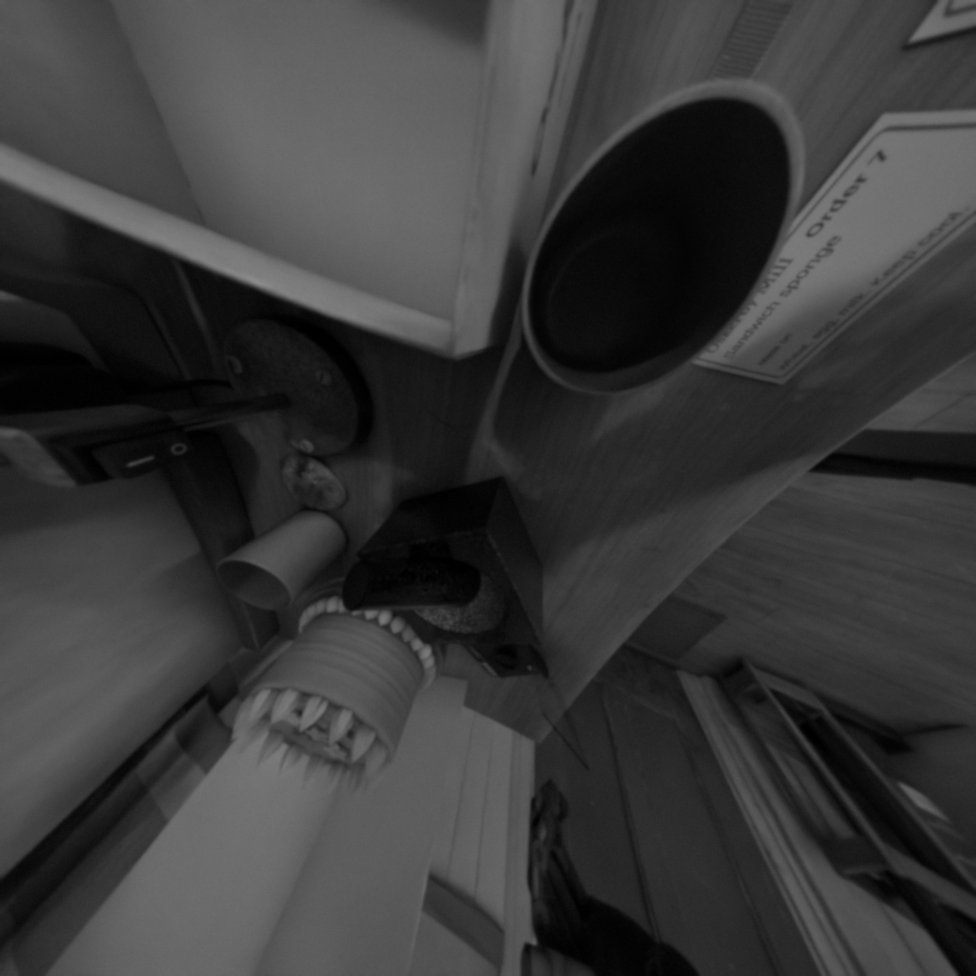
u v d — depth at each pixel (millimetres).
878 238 142
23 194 228
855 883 1168
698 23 129
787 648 1383
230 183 187
